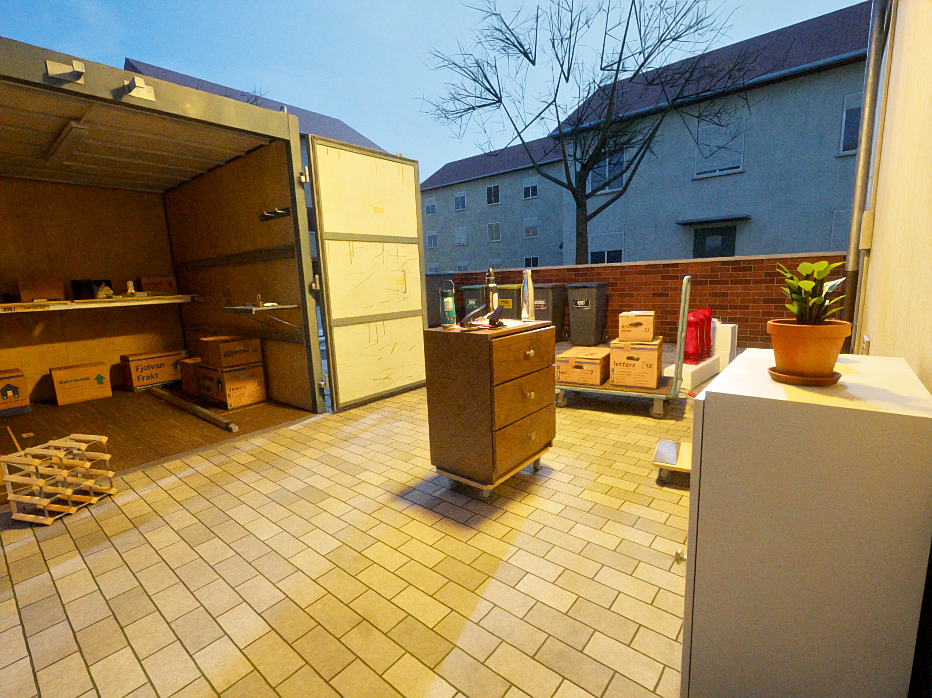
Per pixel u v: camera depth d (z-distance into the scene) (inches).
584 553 65.72
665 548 66.15
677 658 47.38
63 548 72.28
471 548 68.01
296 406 150.17
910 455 27.76
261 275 151.80
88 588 62.28
